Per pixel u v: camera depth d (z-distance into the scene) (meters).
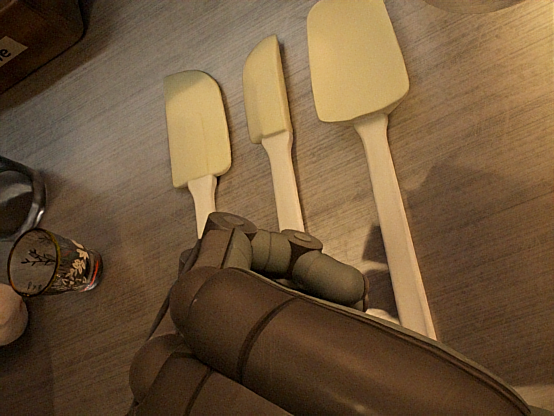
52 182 0.485
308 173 0.383
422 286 0.330
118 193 0.451
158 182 0.436
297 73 0.403
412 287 0.330
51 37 0.487
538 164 0.322
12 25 0.463
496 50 0.346
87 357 0.432
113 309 0.430
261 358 0.124
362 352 0.119
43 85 0.515
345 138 0.377
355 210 0.364
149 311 0.416
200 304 0.132
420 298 0.327
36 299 0.463
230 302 0.130
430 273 0.336
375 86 0.358
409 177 0.353
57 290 0.403
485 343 0.316
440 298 0.331
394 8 0.380
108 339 0.427
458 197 0.338
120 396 0.412
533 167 0.323
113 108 0.472
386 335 0.122
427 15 0.369
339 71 0.372
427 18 0.369
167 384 0.138
